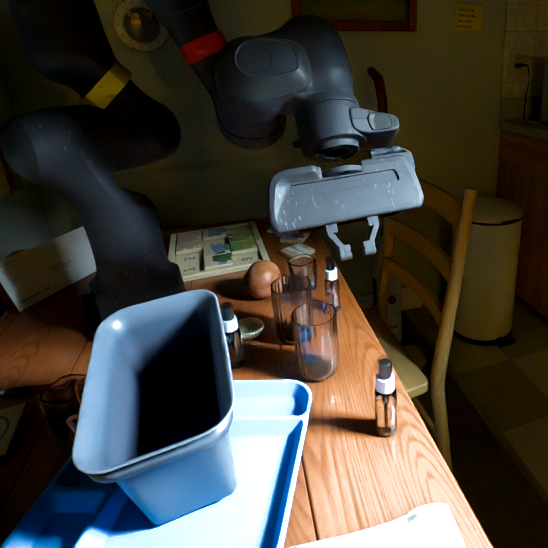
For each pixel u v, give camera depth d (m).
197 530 0.413
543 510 1.158
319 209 0.514
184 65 1.485
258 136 0.585
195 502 0.418
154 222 0.721
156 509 0.396
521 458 1.315
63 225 1.521
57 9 0.586
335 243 0.519
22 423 0.545
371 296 2.049
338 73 0.533
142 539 0.405
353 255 1.951
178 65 1.479
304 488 0.456
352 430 0.528
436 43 1.756
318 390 0.596
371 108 1.755
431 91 1.817
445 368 1.021
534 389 1.593
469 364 1.738
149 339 0.507
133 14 1.379
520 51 1.878
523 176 1.871
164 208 1.617
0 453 0.494
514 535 1.098
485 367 1.718
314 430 0.530
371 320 1.281
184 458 0.374
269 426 0.520
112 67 0.641
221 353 0.435
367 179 0.538
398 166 0.547
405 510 0.430
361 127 0.526
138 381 0.498
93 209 0.646
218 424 0.360
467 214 0.905
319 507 0.436
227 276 0.932
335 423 0.539
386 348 1.153
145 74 1.455
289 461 0.484
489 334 1.829
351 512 0.430
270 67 0.490
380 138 0.561
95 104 0.634
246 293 0.859
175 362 0.531
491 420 1.457
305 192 0.518
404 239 1.206
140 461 0.344
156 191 1.588
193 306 0.516
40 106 1.385
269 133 0.590
